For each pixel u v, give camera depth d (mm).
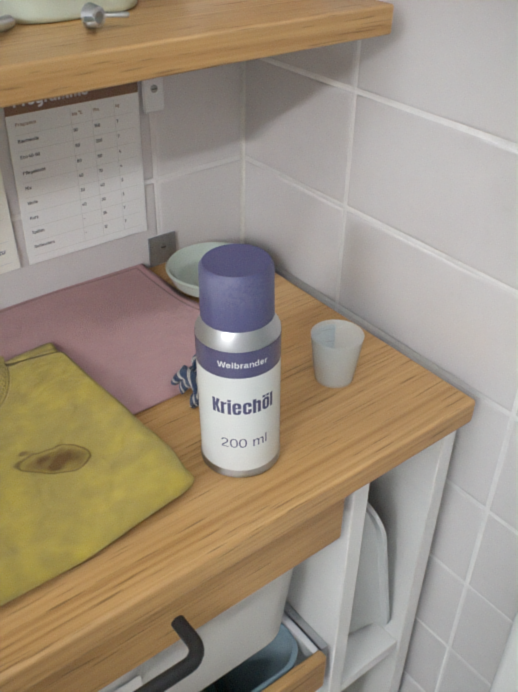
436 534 709
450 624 741
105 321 644
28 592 427
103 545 443
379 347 629
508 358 564
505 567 647
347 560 592
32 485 482
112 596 426
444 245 576
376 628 770
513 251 527
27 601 422
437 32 514
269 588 572
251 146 730
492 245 540
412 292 622
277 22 456
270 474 506
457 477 657
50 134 609
